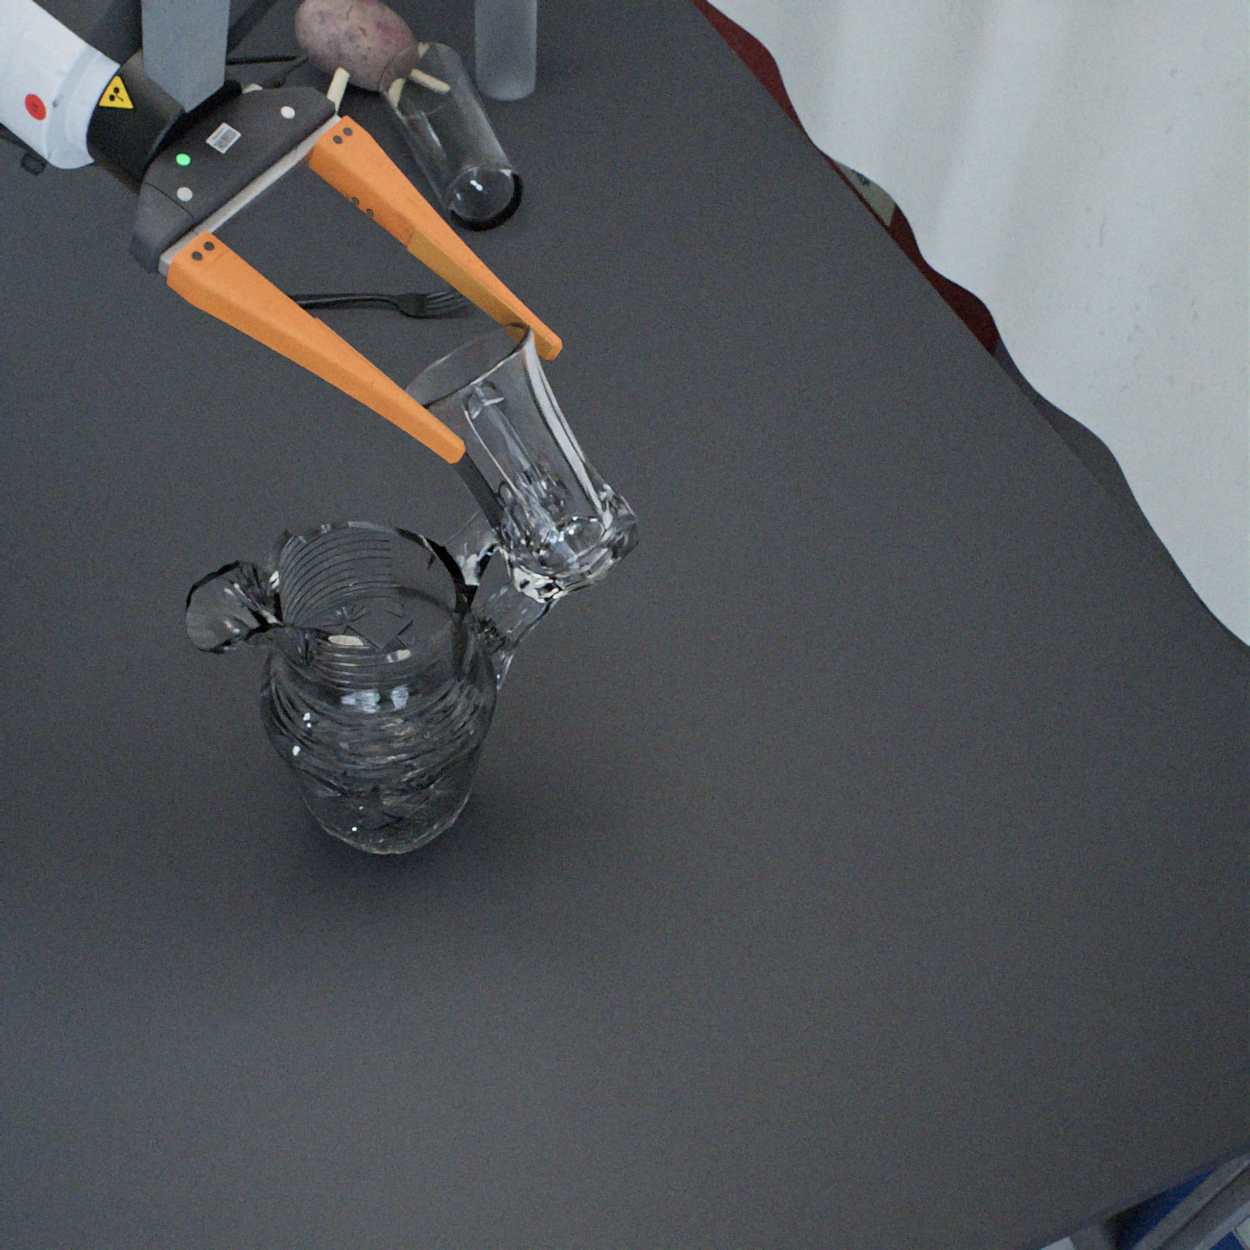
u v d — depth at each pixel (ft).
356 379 2.065
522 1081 2.586
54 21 1.993
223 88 2.099
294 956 2.706
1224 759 3.020
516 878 2.812
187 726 2.982
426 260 2.218
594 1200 2.473
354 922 2.748
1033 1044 2.656
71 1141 2.500
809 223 3.957
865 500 3.394
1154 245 3.159
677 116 4.211
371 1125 2.533
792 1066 2.618
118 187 3.947
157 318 3.662
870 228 3.954
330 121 2.215
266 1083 2.569
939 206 3.762
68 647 3.084
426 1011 2.653
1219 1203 3.682
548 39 4.408
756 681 3.093
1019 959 2.750
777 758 2.985
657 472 3.422
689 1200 2.478
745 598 3.218
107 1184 2.462
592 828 2.879
